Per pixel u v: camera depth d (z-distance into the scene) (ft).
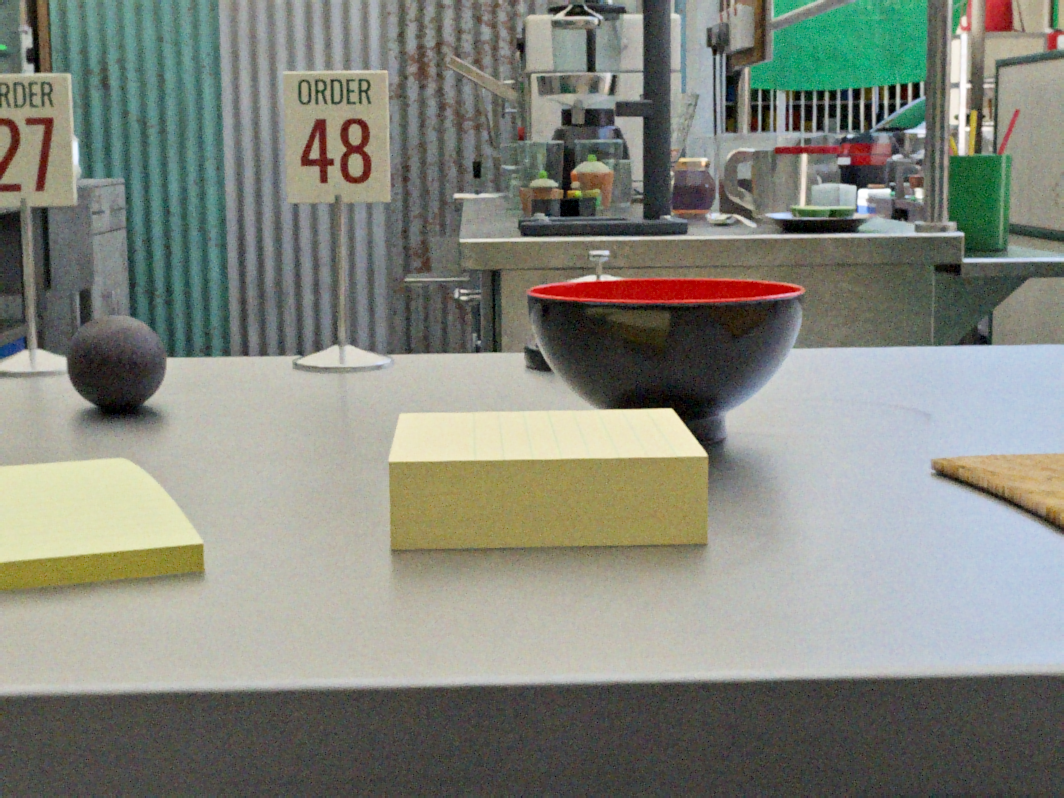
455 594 1.687
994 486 2.122
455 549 1.875
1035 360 3.411
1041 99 18.913
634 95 11.760
